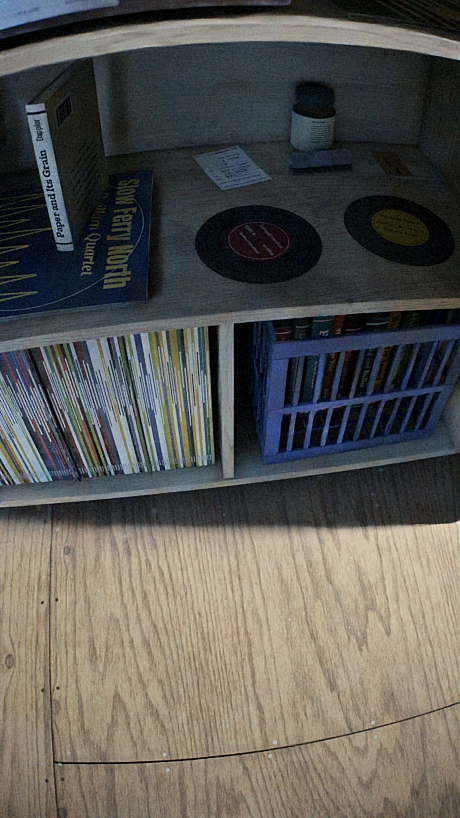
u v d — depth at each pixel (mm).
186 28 343
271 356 710
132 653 794
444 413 957
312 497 959
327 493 963
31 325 603
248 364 955
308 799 648
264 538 914
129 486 888
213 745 706
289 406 795
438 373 791
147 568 883
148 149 860
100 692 753
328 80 787
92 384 719
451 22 397
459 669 755
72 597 849
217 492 969
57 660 782
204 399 775
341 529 920
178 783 668
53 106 528
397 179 803
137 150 858
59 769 672
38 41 348
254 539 913
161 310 611
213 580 870
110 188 764
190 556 896
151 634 814
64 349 661
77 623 821
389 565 876
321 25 349
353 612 829
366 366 872
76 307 602
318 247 677
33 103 512
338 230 705
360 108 832
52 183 587
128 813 635
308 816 631
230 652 796
